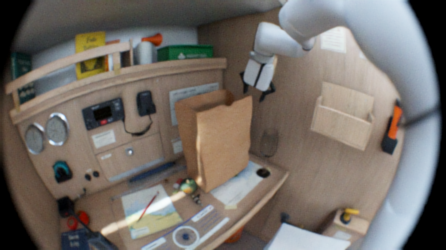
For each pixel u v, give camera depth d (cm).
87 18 28.4
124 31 59.0
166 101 66.1
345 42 33.7
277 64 59.1
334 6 9.9
